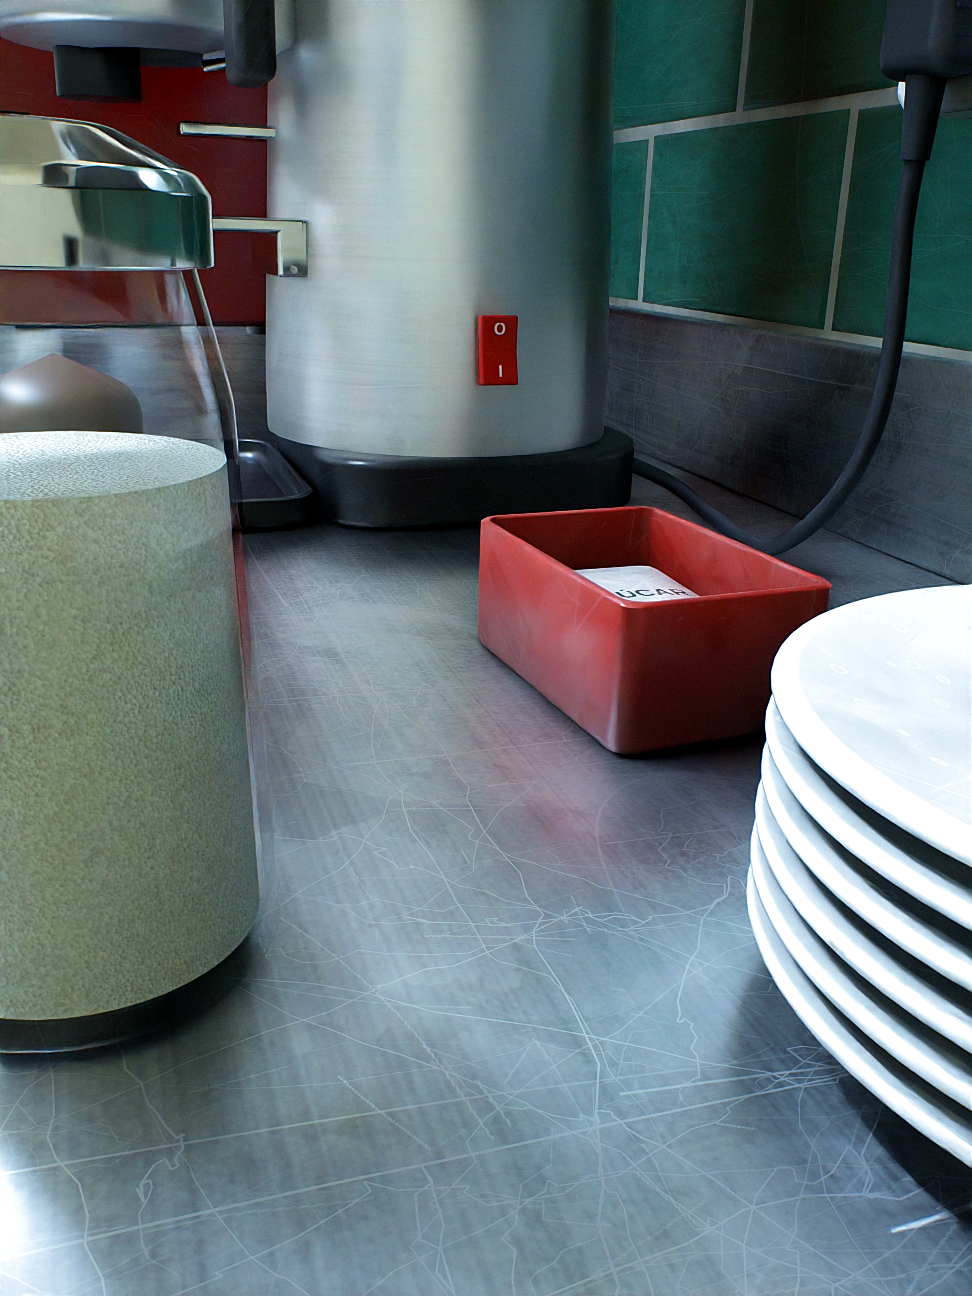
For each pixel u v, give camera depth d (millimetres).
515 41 454
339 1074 177
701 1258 147
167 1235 148
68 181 147
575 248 496
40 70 650
